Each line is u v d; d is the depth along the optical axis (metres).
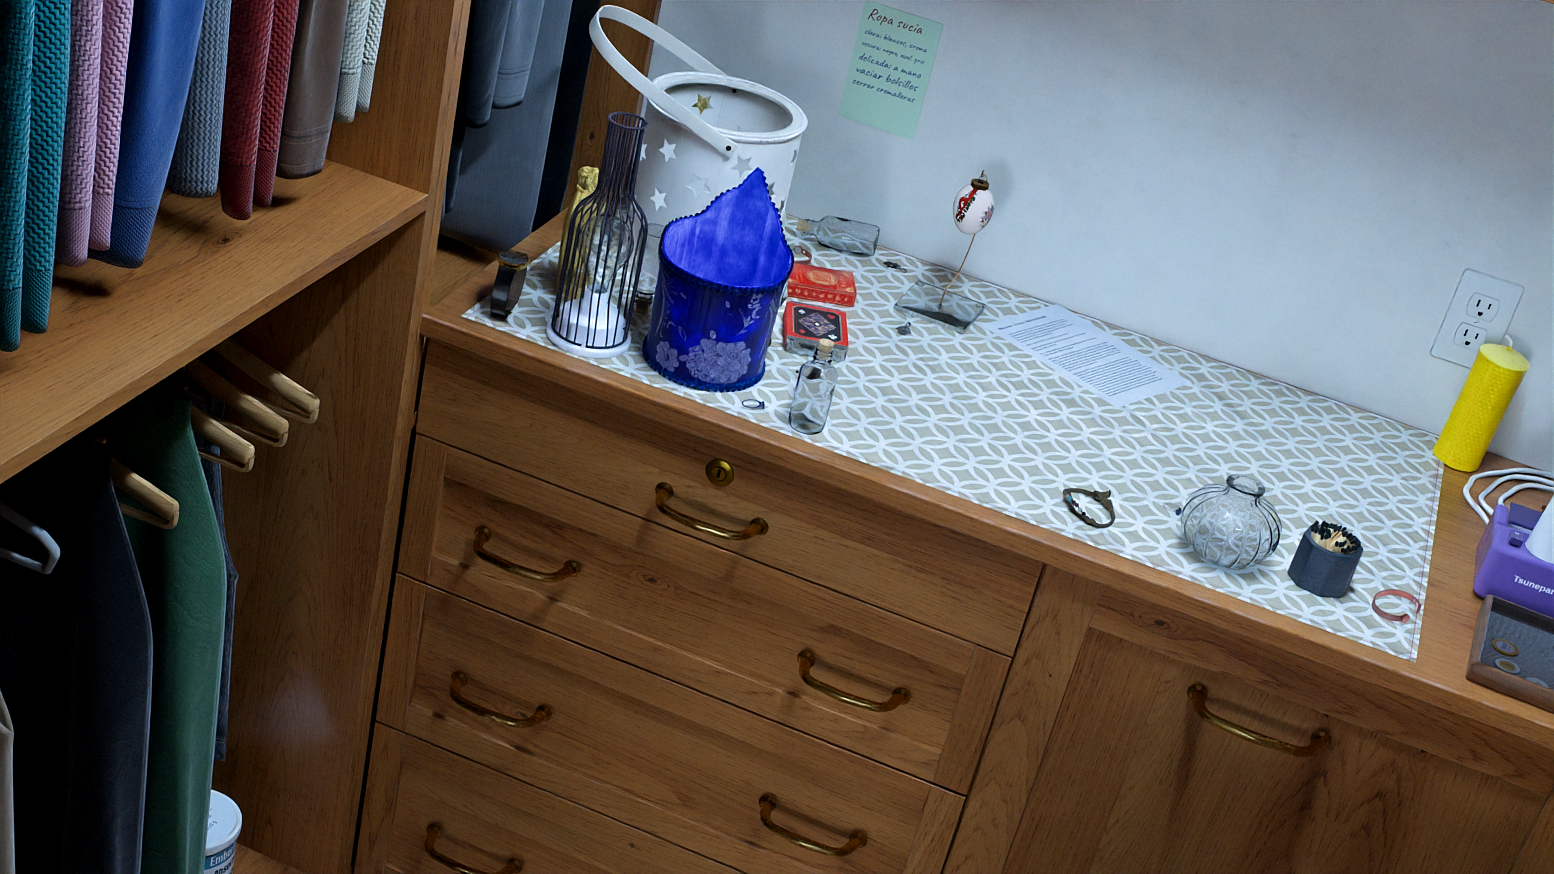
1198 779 2.119
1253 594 2.027
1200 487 2.198
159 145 1.689
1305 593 2.050
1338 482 2.276
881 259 2.544
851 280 2.427
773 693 2.249
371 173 2.095
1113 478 2.175
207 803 2.250
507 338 2.168
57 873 2.185
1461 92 2.271
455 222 2.564
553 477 2.228
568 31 2.506
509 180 2.516
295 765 2.488
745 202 2.187
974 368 2.334
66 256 1.627
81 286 1.775
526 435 2.217
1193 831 2.147
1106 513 2.107
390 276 2.141
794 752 2.273
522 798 2.440
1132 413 2.318
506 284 2.170
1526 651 2.027
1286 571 2.080
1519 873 2.028
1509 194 2.299
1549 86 2.237
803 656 2.207
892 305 2.435
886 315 2.407
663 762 2.353
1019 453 2.180
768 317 2.142
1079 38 2.392
